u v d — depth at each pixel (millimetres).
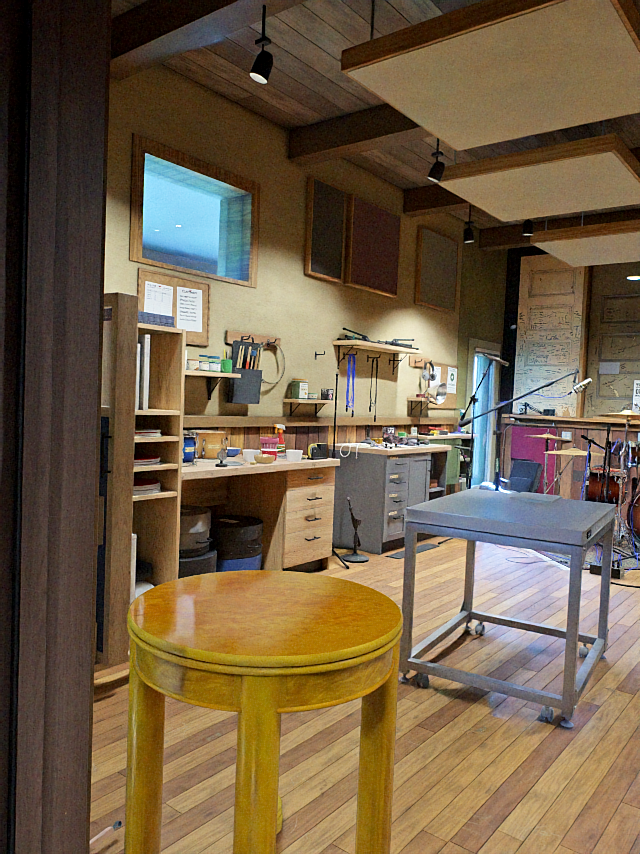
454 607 4143
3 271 849
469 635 3655
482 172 4483
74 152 915
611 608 4256
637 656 3446
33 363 873
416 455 5785
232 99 4643
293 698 1354
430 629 3726
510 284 8563
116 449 2696
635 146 5178
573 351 8042
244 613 1576
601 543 5791
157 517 3738
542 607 4217
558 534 2633
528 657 3371
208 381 4651
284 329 5242
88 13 919
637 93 3250
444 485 6295
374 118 4662
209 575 1891
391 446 5560
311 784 2190
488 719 2691
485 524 2783
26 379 867
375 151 5507
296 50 3949
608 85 3181
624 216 6846
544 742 2526
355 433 6088
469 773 2293
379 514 5457
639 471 7563
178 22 3354
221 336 4722
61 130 898
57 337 912
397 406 6633
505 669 3206
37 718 908
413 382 6849
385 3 3443
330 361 5732
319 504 4761
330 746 2433
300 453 4567
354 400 6047
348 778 2233
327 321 5665
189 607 1604
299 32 3752
